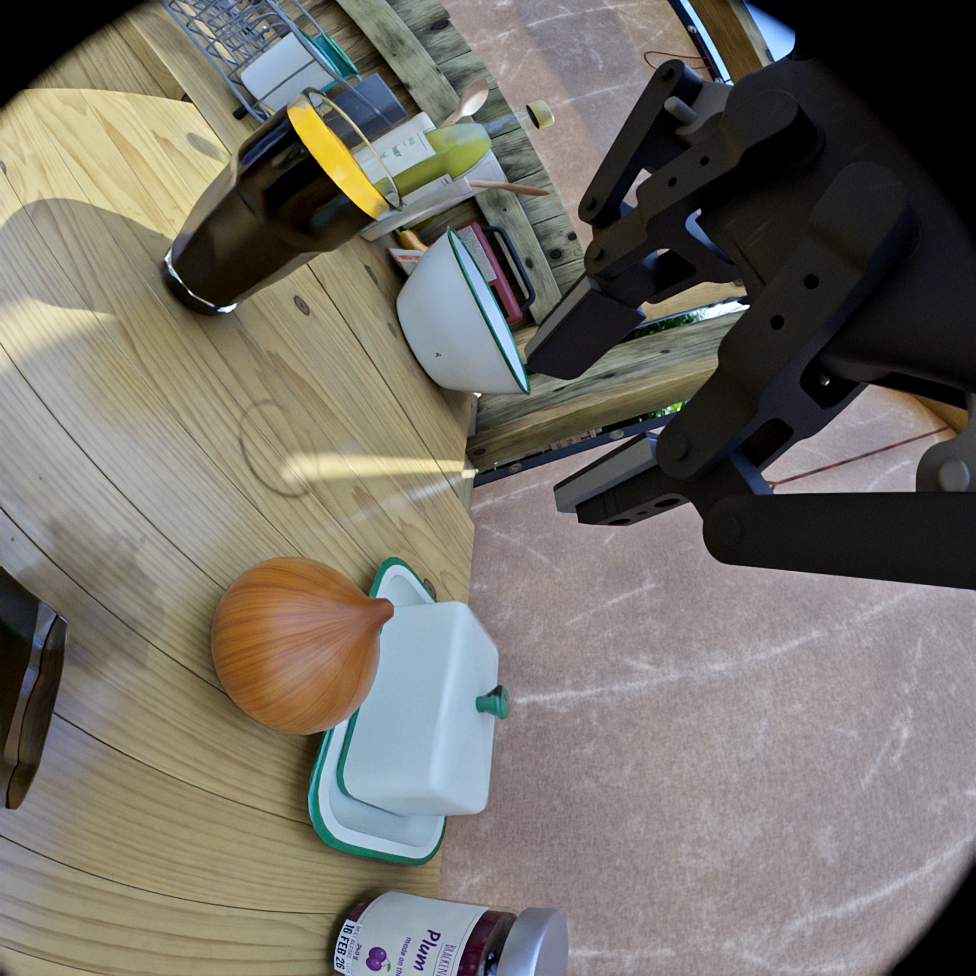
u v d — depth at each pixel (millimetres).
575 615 389
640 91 396
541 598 428
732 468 57
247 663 113
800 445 357
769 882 137
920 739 119
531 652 386
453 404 547
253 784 133
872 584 217
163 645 120
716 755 226
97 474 108
